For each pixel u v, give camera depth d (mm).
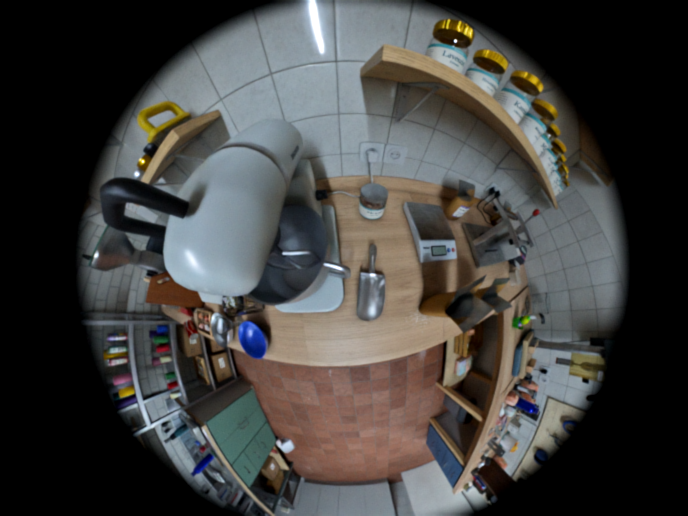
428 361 1018
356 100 137
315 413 792
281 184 105
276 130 82
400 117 177
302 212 250
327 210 411
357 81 83
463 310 239
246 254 73
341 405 858
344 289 374
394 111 163
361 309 348
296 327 339
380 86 93
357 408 843
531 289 326
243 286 78
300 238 338
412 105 132
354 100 137
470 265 398
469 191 324
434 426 516
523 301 326
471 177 338
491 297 256
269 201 88
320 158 330
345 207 457
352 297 368
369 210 390
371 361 312
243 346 264
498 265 401
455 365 815
